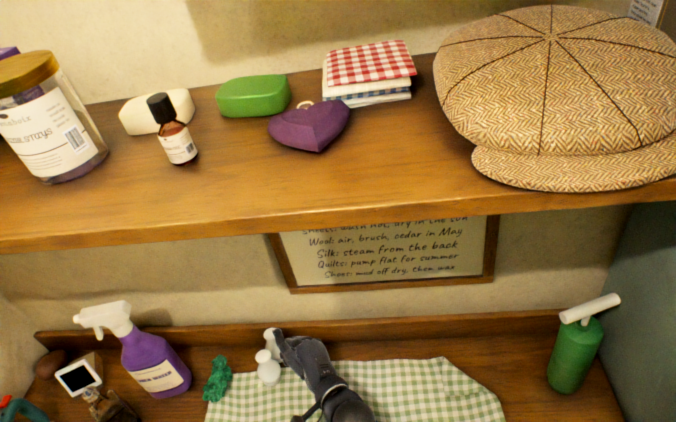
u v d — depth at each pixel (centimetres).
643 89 34.5
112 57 58.8
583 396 79.7
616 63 36.0
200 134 50.2
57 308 102.3
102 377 100.7
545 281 83.7
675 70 35.4
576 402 79.2
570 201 34.0
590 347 68.5
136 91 62.1
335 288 86.7
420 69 52.3
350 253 80.6
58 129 44.1
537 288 85.2
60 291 97.4
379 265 82.3
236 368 97.2
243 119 51.0
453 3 51.4
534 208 34.7
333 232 77.3
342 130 45.2
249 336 98.1
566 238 75.7
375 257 80.9
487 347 90.2
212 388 87.9
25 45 58.4
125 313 77.9
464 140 40.1
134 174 46.4
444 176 36.9
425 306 91.6
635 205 66.9
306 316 97.0
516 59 38.4
